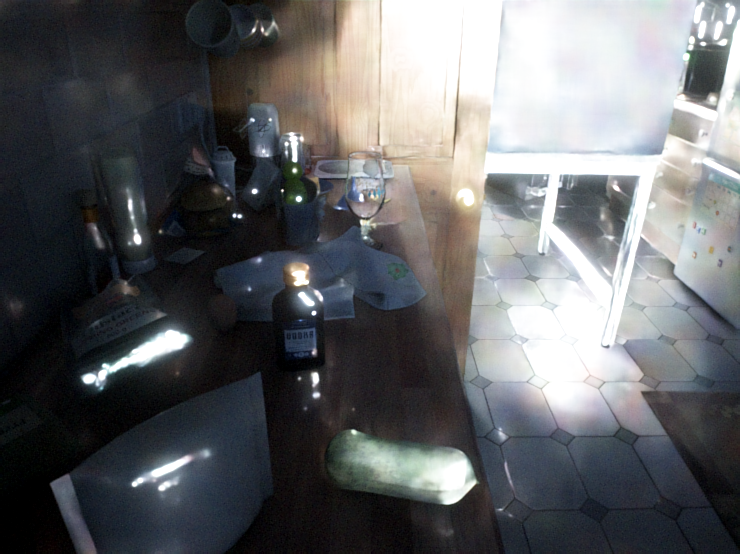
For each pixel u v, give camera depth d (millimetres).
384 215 1231
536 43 1816
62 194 813
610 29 1794
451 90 1603
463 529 482
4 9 668
